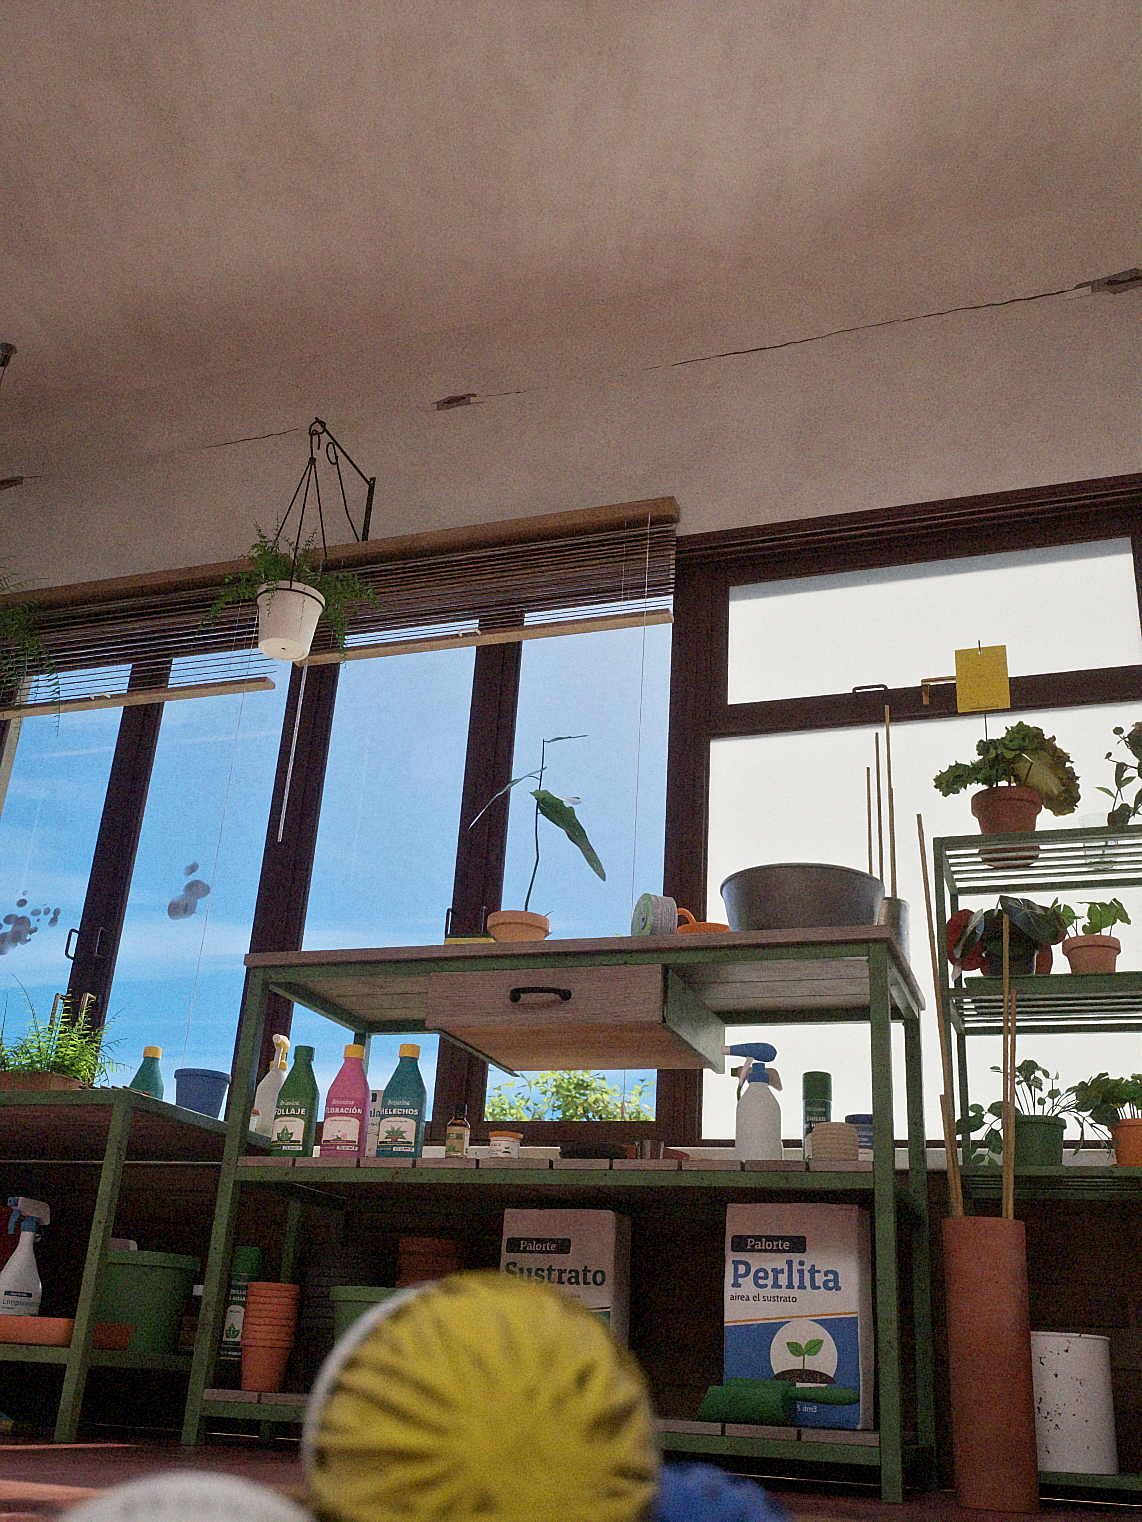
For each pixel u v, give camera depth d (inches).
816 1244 95.20
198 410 164.50
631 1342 109.81
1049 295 134.74
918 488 131.30
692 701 134.67
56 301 151.06
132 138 130.40
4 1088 122.90
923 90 120.84
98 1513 11.53
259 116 127.30
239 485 160.07
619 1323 104.12
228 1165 103.95
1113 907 103.40
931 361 136.26
